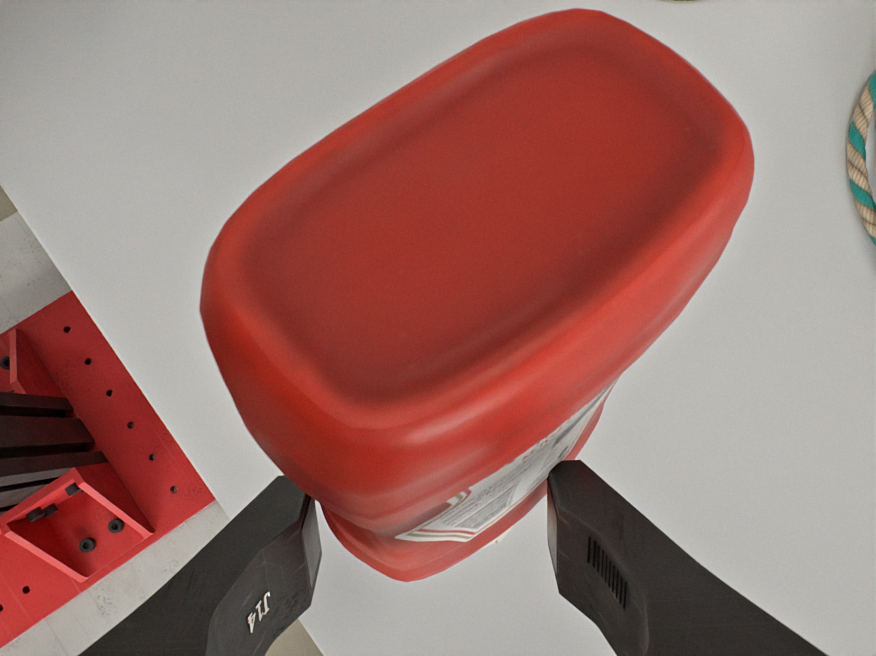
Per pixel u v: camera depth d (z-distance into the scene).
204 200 0.332
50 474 0.474
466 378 0.085
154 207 0.329
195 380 0.322
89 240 0.325
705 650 0.130
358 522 0.105
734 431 0.342
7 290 0.587
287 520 0.173
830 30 0.373
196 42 0.341
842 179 0.363
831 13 0.375
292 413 0.086
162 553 0.573
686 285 0.102
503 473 0.135
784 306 0.352
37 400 0.514
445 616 0.319
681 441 0.339
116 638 0.140
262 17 0.346
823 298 0.355
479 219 0.096
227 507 0.316
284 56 0.344
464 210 0.096
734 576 0.333
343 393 0.085
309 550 0.183
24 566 0.553
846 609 0.336
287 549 0.171
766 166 0.360
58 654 0.557
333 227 0.095
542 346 0.088
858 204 0.357
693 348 0.345
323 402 0.084
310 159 0.098
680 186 0.098
